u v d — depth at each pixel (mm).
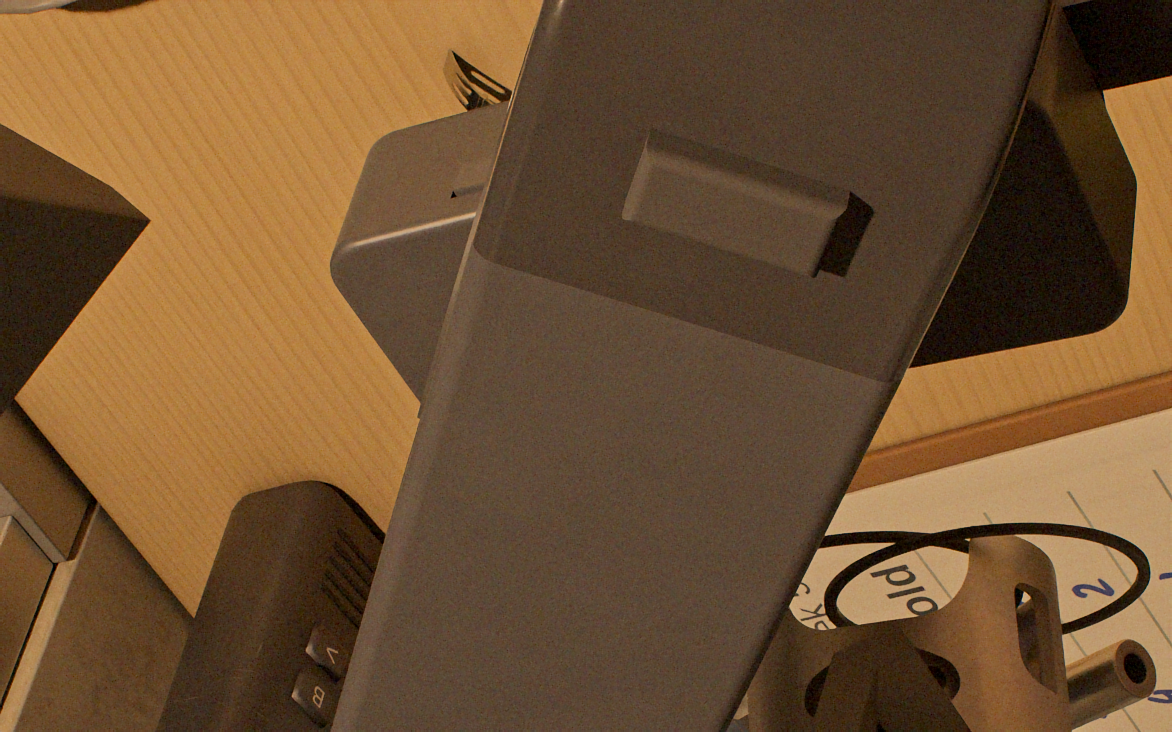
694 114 231
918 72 228
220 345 664
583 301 251
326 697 673
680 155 232
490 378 262
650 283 248
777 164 234
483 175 332
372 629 299
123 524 729
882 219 236
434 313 345
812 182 234
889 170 232
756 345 252
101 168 622
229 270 642
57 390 689
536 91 232
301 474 698
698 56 228
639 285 248
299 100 594
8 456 696
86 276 74
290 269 638
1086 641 686
